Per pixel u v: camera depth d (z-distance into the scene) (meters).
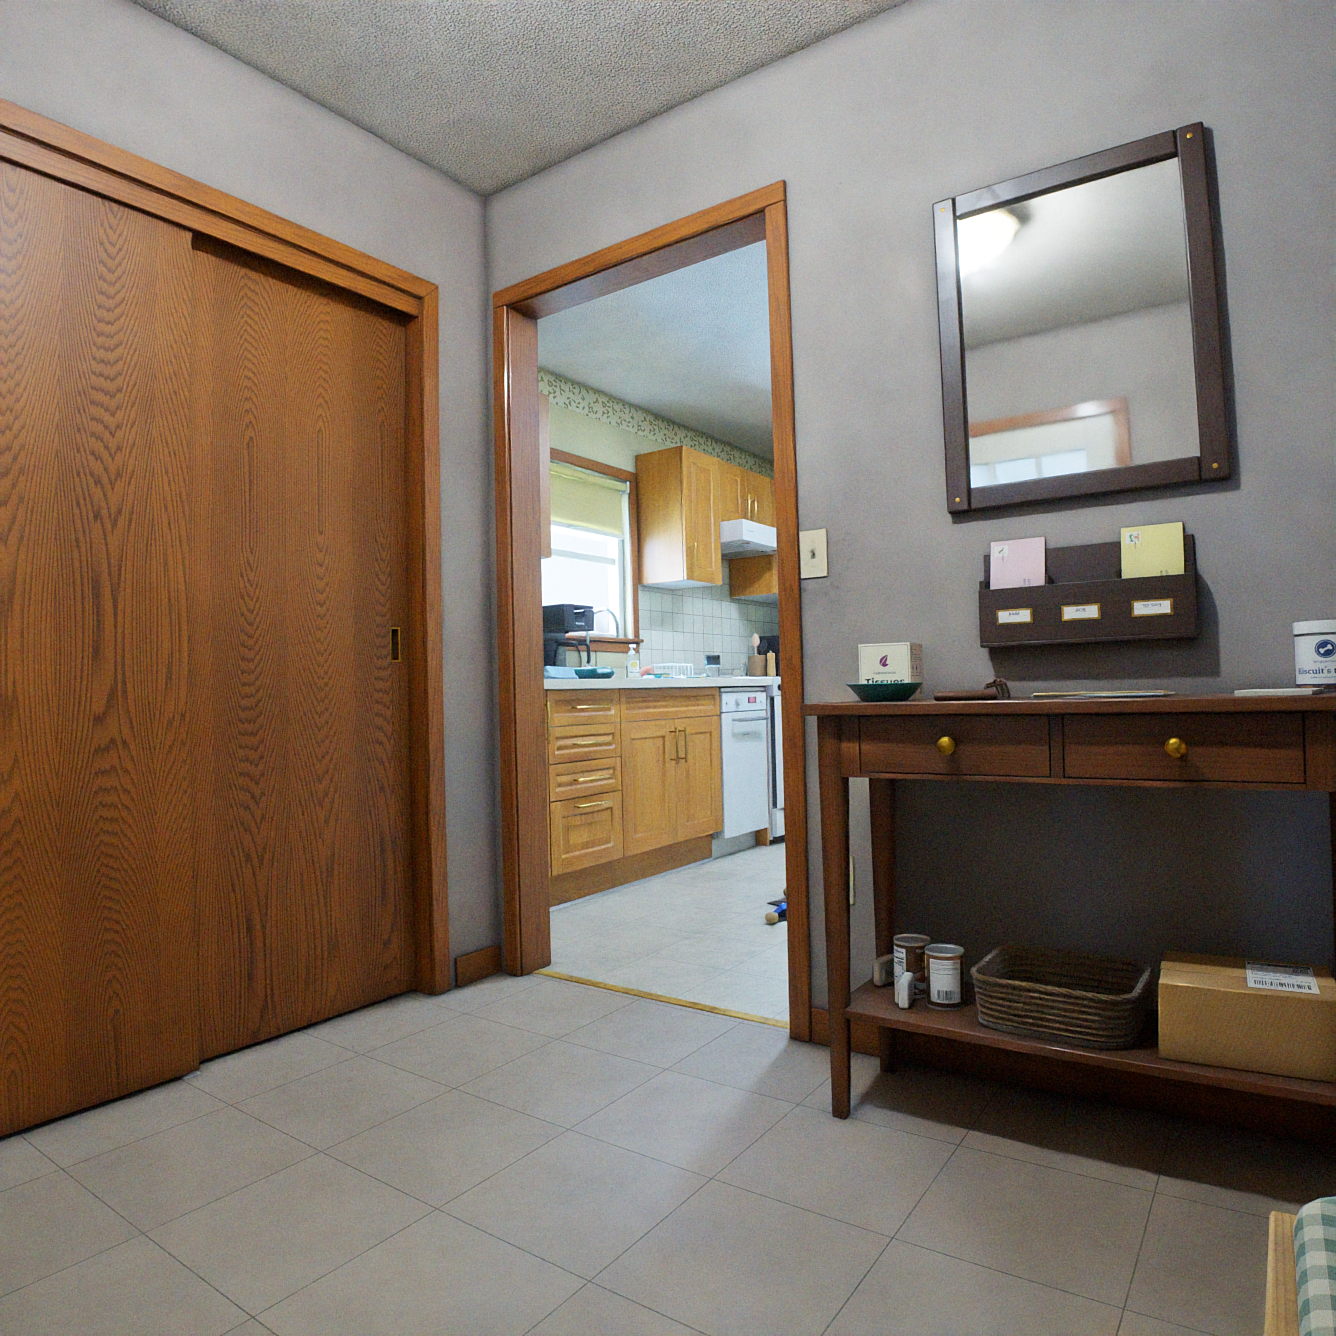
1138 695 1.490
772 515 5.509
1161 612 1.635
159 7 1.903
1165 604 1.631
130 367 1.897
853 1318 1.146
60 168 1.765
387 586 2.505
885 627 2.012
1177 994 1.408
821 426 2.106
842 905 1.713
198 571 2.058
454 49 2.102
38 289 1.745
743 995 2.444
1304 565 1.550
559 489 4.410
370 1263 1.285
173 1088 1.889
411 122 2.379
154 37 1.923
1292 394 1.559
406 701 2.546
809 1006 2.100
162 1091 1.873
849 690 2.061
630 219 2.443
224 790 2.092
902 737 1.647
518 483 2.722
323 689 2.325
